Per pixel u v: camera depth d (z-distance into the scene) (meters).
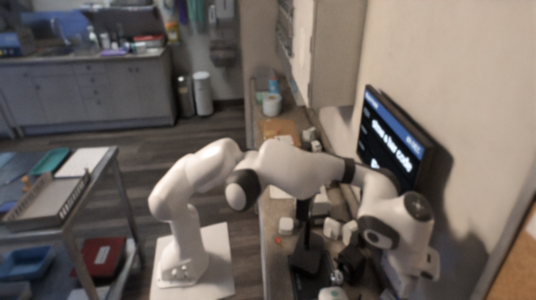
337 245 1.227
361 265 1.050
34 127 3.952
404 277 0.721
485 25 0.579
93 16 3.916
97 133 4.010
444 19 0.696
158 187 0.881
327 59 1.196
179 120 4.322
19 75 3.580
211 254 1.175
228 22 4.182
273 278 1.102
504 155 0.550
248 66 2.874
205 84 4.204
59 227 1.329
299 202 0.938
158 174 3.243
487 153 0.589
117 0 3.772
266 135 1.654
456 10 0.656
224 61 4.118
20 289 1.844
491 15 0.564
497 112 0.561
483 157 0.600
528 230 0.490
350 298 1.036
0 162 1.749
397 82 0.925
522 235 0.508
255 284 2.146
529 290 0.500
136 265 2.283
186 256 1.040
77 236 2.523
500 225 0.567
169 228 2.594
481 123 0.601
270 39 2.788
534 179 0.475
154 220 2.674
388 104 0.883
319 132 1.896
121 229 2.587
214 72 4.471
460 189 0.670
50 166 1.713
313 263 1.108
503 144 0.551
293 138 1.626
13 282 1.920
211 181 0.840
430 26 0.749
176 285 1.054
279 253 1.195
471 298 0.626
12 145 3.761
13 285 1.827
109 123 4.070
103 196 2.947
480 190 0.612
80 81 3.709
